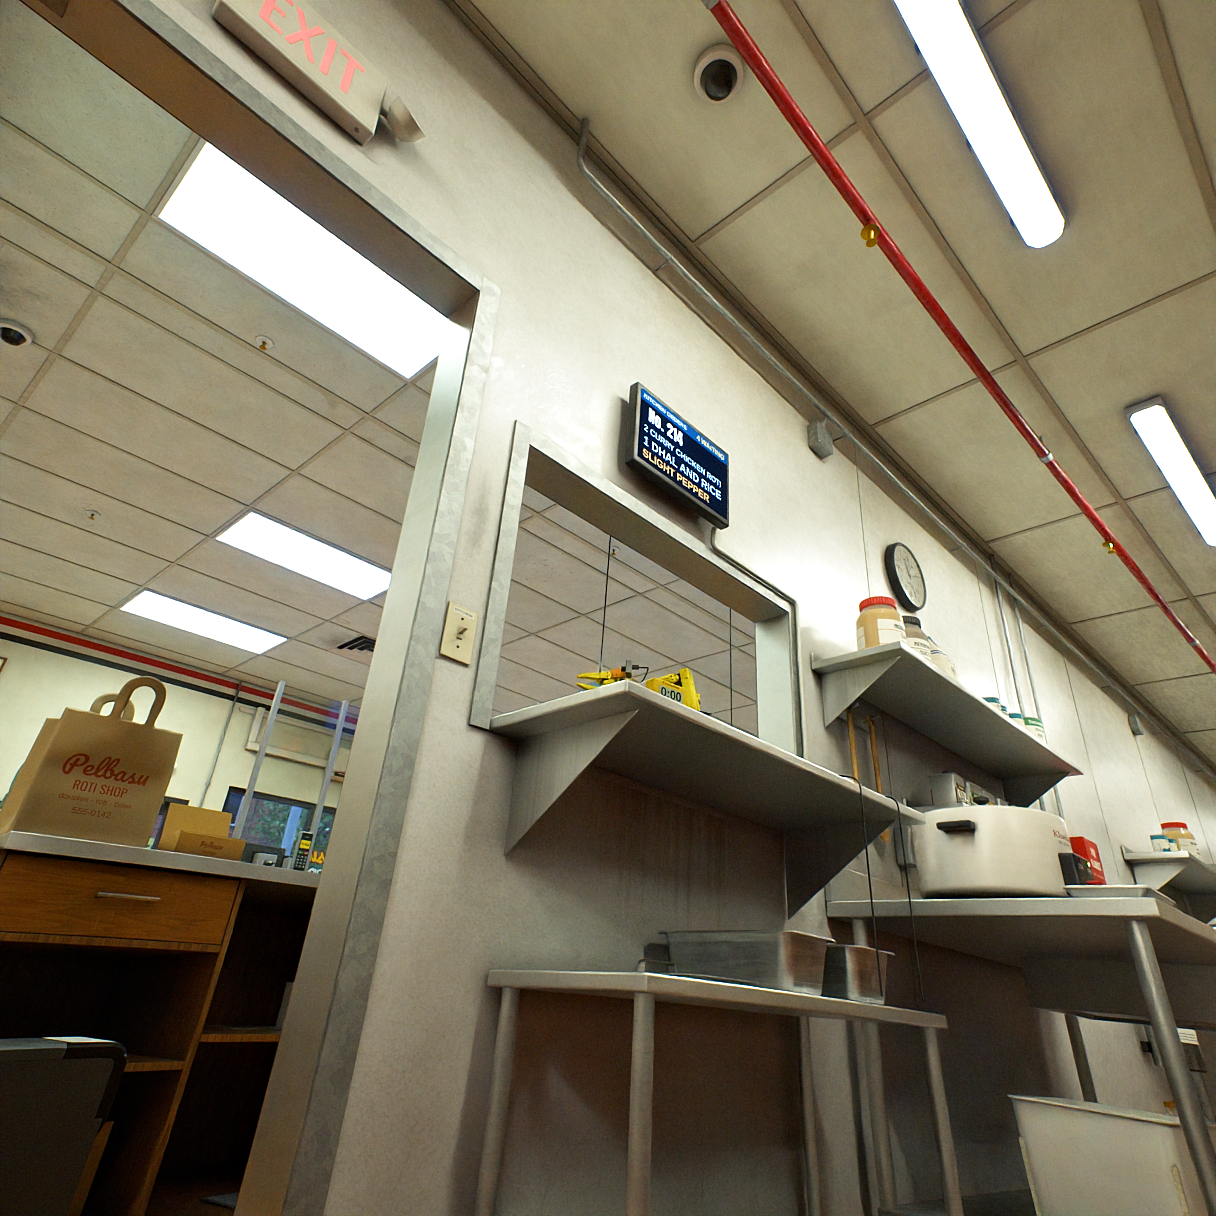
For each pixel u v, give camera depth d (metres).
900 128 2.335
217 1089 2.891
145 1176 2.115
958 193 2.499
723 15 1.996
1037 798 3.343
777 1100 1.829
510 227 2.054
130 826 2.349
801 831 2.119
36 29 2.759
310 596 6.346
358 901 1.246
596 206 2.399
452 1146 1.258
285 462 4.758
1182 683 5.630
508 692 8.039
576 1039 1.477
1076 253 2.668
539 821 1.557
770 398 2.914
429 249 1.797
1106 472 3.645
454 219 1.902
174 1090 2.191
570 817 1.618
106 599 6.620
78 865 2.160
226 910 2.375
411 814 1.360
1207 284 2.758
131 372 4.161
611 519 2.113
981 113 2.215
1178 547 4.147
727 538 2.401
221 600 6.511
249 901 3.036
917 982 2.434
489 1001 1.369
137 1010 2.545
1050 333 2.960
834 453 3.207
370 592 6.199
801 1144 1.846
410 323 3.705
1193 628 4.909
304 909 3.228
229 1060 2.938
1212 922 5.390
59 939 2.093
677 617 6.274
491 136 2.108
